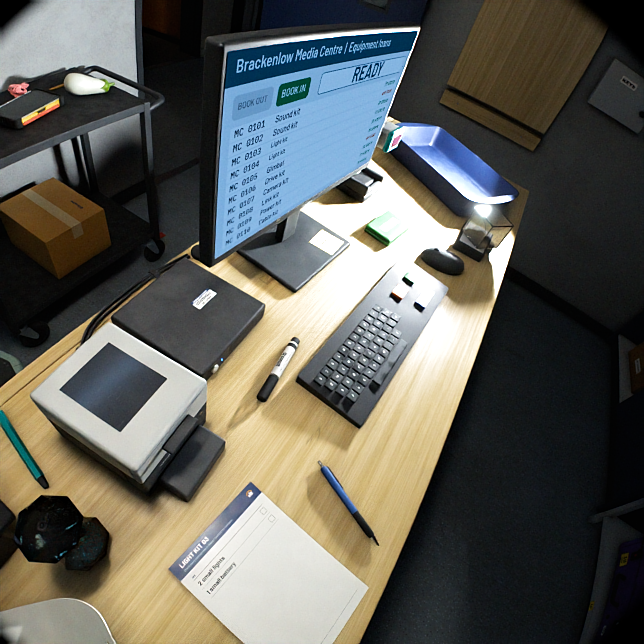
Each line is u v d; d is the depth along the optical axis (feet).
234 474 1.689
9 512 1.193
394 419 2.045
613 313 7.482
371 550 1.620
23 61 3.930
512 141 6.596
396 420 2.044
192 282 2.116
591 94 5.327
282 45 1.309
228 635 1.315
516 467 5.483
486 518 4.907
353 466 1.836
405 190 3.549
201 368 1.813
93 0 4.160
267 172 1.785
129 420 1.312
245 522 1.576
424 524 4.693
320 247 2.700
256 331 2.185
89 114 3.788
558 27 4.891
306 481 1.743
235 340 1.977
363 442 1.924
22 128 3.414
